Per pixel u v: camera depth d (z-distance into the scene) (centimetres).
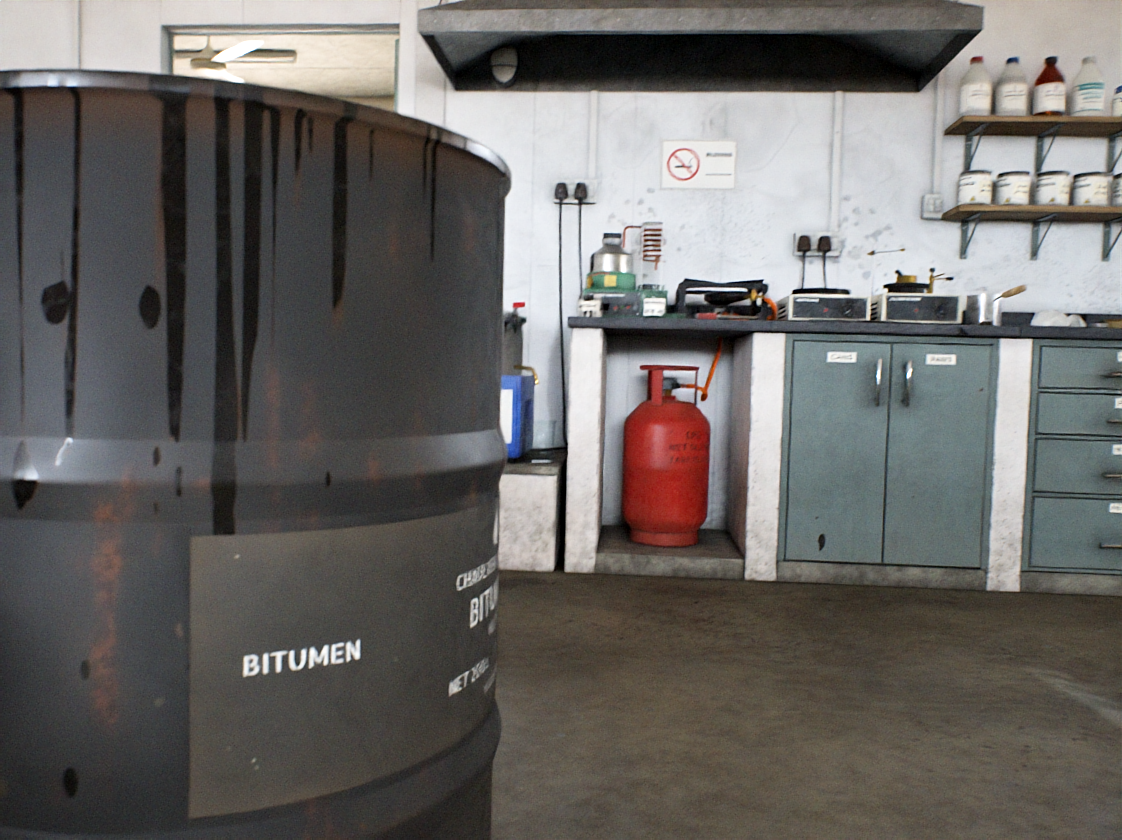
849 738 170.8
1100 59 340.8
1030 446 291.8
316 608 70.9
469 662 84.9
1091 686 203.8
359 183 71.2
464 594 83.5
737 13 289.1
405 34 362.1
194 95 64.8
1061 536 291.9
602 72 356.0
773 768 156.8
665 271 358.0
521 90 358.9
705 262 356.5
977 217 341.1
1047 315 300.6
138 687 66.7
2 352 65.9
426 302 76.7
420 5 360.3
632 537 328.0
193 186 65.6
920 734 173.6
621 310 322.8
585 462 304.0
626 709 182.6
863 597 282.0
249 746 69.0
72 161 64.6
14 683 66.9
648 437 316.8
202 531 67.1
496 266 88.3
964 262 348.4
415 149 74.8
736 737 169.9
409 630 77.0
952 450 293.5
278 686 69.7
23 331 65.5
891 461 295.3
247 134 66.6
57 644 66.3
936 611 267.1
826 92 349.7
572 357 302.7
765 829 135.5
